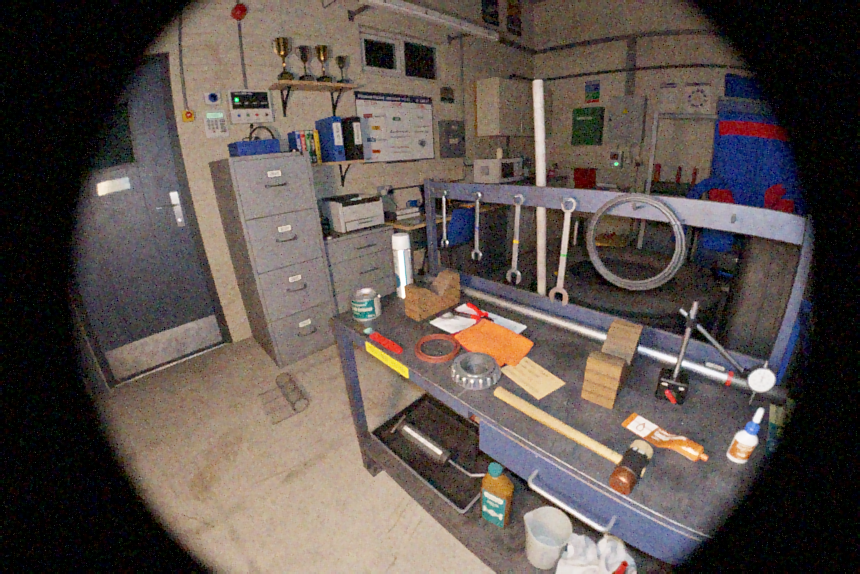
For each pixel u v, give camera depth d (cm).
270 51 208.6
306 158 189.3
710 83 296.2
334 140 230.6
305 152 187.7
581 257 206.5
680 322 136.2
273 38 206.9
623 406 66.8
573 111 398.0
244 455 143.0
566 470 56.6
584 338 92.5
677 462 52.3
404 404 174.8
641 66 339.5
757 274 105.9
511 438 64.6
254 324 226.7
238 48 193.4
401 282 121.5
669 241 339.2
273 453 144.8
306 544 105.9
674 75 319.0
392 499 123.7
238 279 223.2
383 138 290.0
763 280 104.0
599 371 65.8
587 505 55.0
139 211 181.9
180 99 178.4
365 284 249.2
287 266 196.4
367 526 113.2
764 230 59.4
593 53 370.8
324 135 237.9
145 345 199.0
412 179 326.7
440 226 359.6
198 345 225.2
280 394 184.4
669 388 65.4
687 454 52.0
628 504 48.4
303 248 200.9
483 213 312.5
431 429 136.2
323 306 220.1
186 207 199.3
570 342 91.0
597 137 387.7
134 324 191.9
